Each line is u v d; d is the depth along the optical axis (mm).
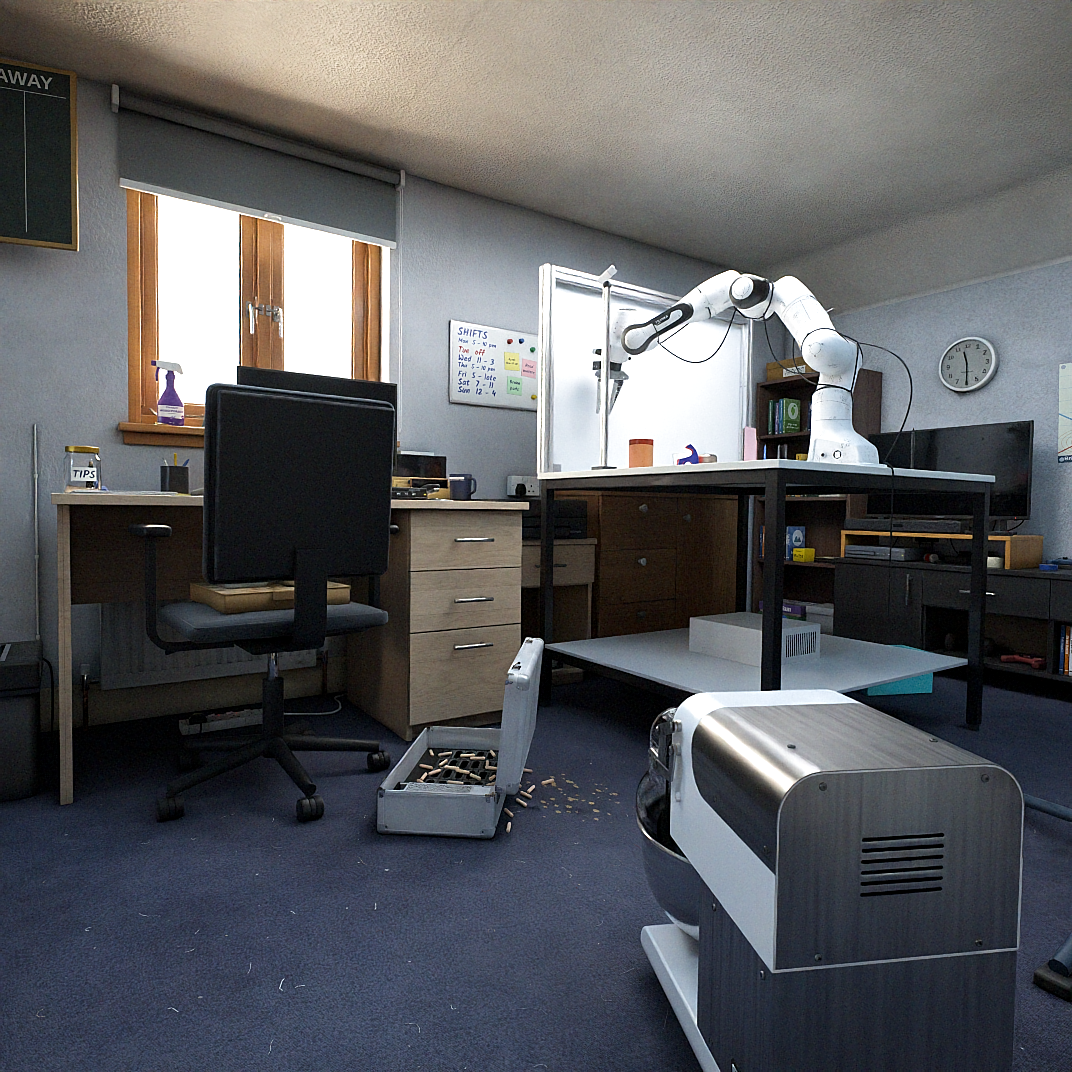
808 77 2151
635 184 2874
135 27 1965
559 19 1910
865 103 2284
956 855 704
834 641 2669
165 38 2010
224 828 1561
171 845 1481
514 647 2339
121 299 2281
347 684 2610
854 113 2342
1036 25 1910
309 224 2577
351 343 2851
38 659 1726
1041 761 2053
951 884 705
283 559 1566
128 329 2381
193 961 1106
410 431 2855
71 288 2206
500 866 1412
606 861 1437
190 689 2428
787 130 2452
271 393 1535
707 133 2478
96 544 2122
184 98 2306
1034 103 2272
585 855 1461
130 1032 956
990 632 3224
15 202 2035
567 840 1526
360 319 2857
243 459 1488
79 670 2257
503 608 2309
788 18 1895
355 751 2062
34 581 2182
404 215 2806
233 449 1473
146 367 2443
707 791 838
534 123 2428
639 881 1362
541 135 2506
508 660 2328
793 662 2275
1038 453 3070
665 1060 920
